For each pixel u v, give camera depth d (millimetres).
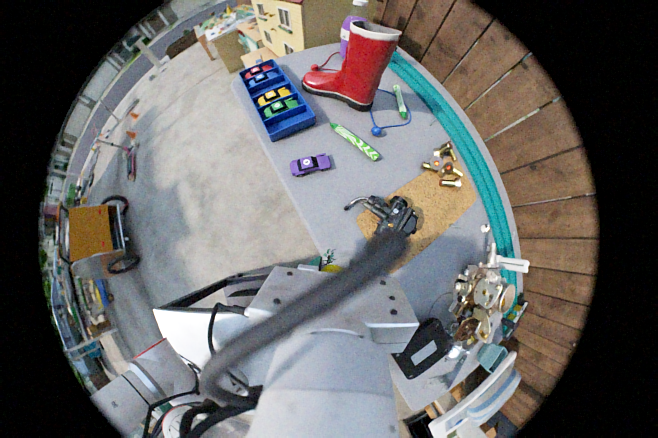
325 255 254
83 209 413
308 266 198
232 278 856
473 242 311
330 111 311
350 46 157
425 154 311
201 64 1051
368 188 311
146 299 1045
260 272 1049
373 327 114
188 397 175
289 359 74
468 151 308
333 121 311
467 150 308
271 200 1050
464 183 308
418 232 308
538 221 270
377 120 311
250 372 355
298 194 310
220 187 1050
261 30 411
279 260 1050
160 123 1048
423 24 198
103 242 611
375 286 161
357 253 310
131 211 1046
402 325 112
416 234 308
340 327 99
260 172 1050
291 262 1050
